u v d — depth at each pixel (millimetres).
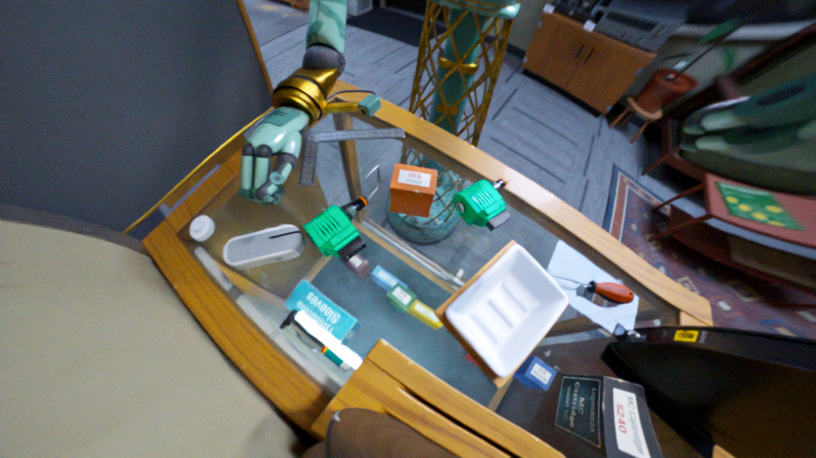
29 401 111
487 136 1751
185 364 180
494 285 271
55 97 208
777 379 153
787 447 178
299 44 2246
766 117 85
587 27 1542
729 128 98
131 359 146
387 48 2246
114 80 223
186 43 249
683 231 1332
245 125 399
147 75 237
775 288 1356
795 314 1287
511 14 462
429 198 291
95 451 107
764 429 179
